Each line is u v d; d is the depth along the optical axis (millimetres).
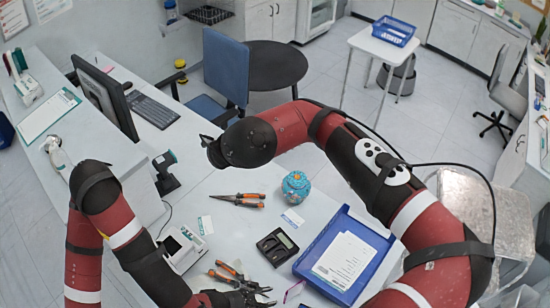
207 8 2749
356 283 1101
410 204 442
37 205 2071
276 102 2913
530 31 2925
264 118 575
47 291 1632
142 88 1816
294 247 1156
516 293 1408
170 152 1273
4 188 2140
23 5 1398
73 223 660
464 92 3238
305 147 2565
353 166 515
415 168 2461
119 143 1041
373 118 2827
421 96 3103
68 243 642
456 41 3447
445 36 3514
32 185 2193
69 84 1288
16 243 1820
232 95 1985
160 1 2412
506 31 2859
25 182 2207
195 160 1461
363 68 3365
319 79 3177
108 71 1940
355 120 585
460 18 3210
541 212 1544
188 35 2908
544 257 1354
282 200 1337
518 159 1779
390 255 1179
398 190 456
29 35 1578
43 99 1220
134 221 598
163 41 2702
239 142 551
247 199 1335
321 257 1168
